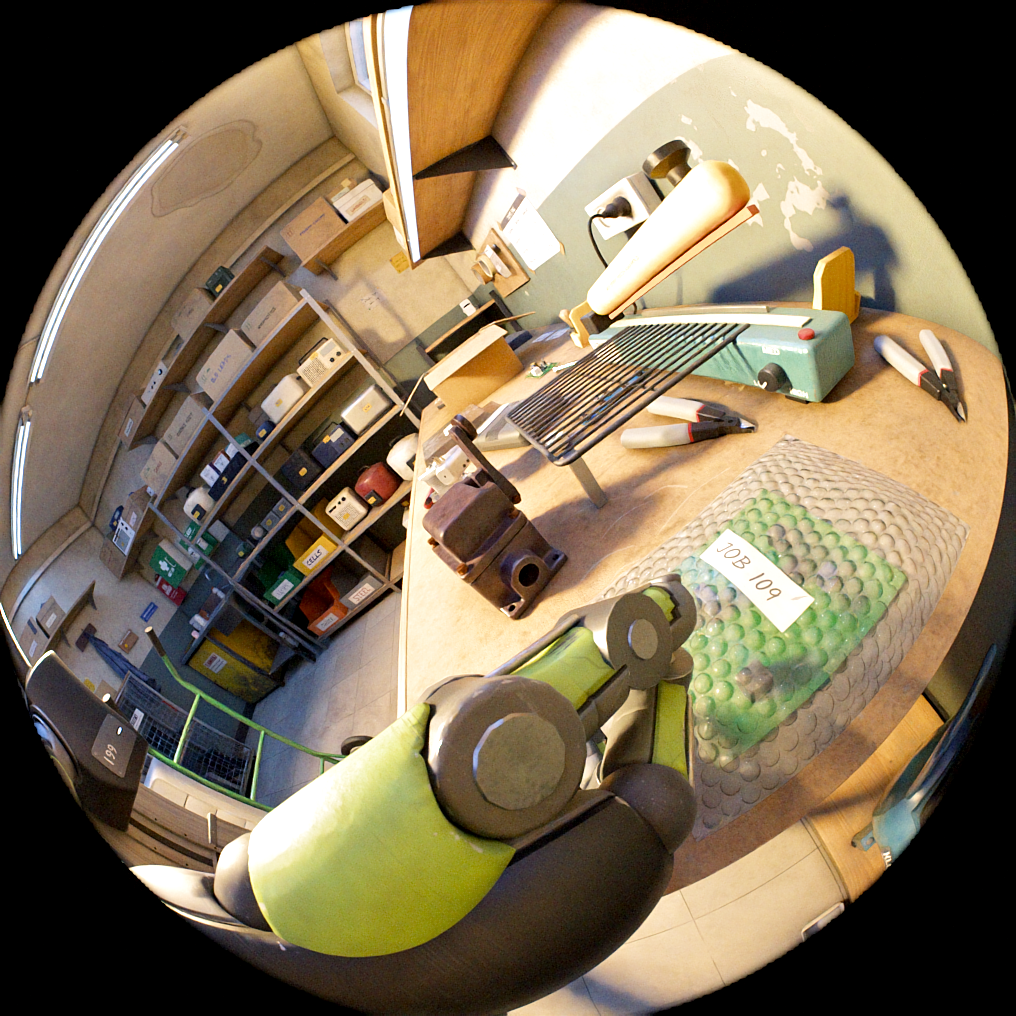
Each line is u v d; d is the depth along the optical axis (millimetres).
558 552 271
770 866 345
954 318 87
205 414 1450
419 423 1808
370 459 2266
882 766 288
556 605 243
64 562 1265
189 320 1306
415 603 366
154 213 615
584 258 697
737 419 238
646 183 349
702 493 227
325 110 830
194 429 1510
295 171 1210
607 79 205
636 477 287
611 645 52
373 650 1976
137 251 724
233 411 1815
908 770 166
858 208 124
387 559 2547
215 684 2236
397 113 264
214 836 279
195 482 1969
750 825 81
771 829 74
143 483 1815
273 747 1841
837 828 271
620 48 129
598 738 99
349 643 2236
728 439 244
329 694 1914
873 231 129
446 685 50
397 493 1992
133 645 1692
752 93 93
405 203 607
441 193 709
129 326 1128
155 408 1514
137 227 579
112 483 1698
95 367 1022
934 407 111
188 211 840
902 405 137
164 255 964
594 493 282
